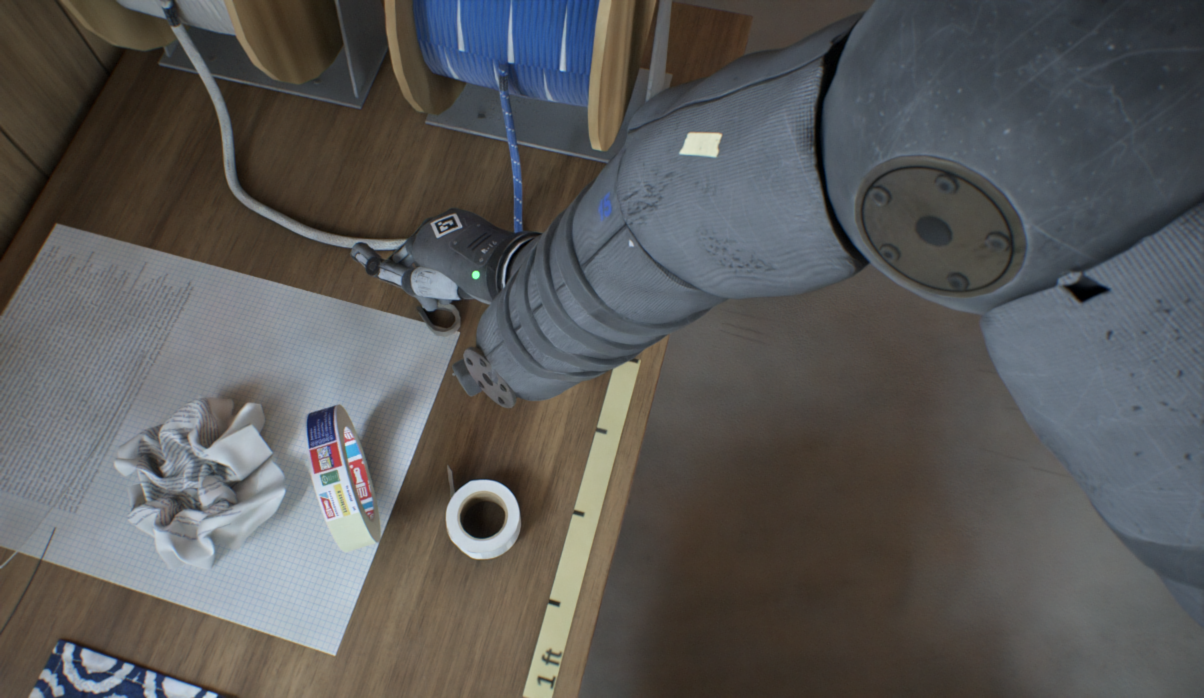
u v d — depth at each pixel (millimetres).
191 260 851
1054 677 1425
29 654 715
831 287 1707
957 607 1471
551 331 430
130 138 910
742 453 1586
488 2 676
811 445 1587
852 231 239
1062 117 186
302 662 703
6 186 871
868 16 228
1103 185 189
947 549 1508
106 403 796
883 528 1525
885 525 1527
